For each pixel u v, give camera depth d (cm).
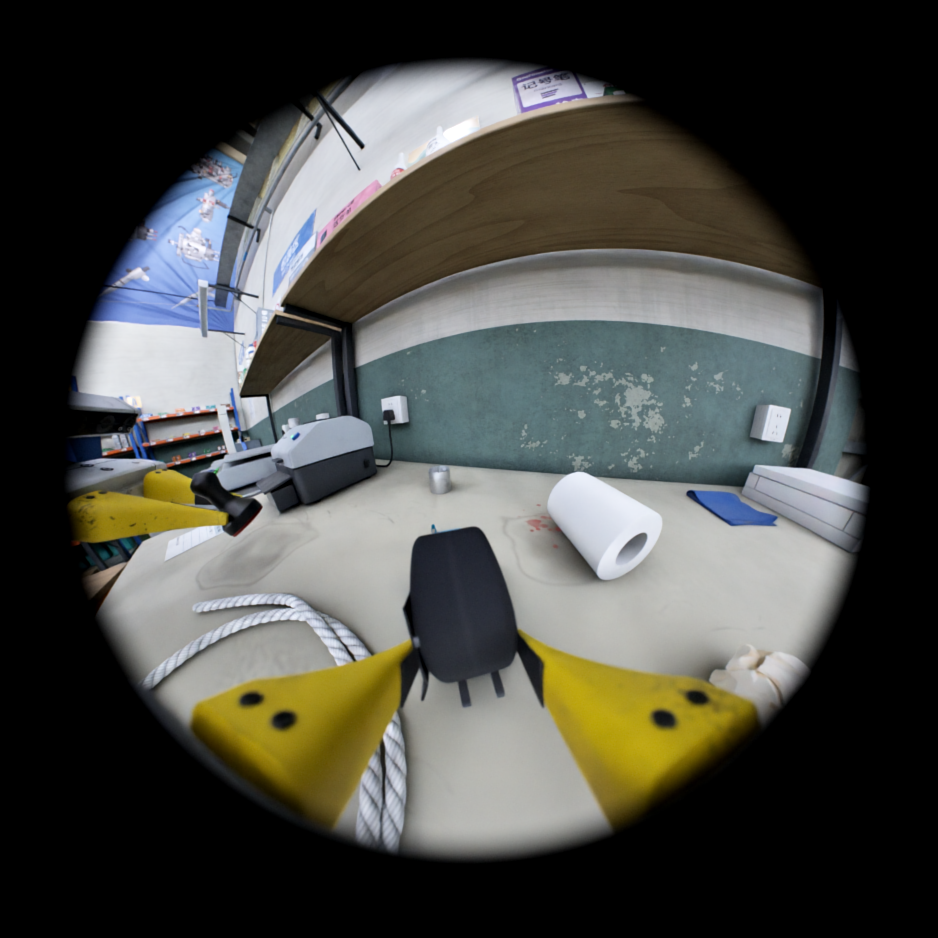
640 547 11.5
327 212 36.2
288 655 6.1
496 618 5.6
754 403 15.2
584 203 11.7
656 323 22.0
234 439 195.9
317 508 27.1
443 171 9.3
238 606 7.7
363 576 14.5
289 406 90.8
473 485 36.5
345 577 14.1
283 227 48.6
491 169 9.1
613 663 6.0
